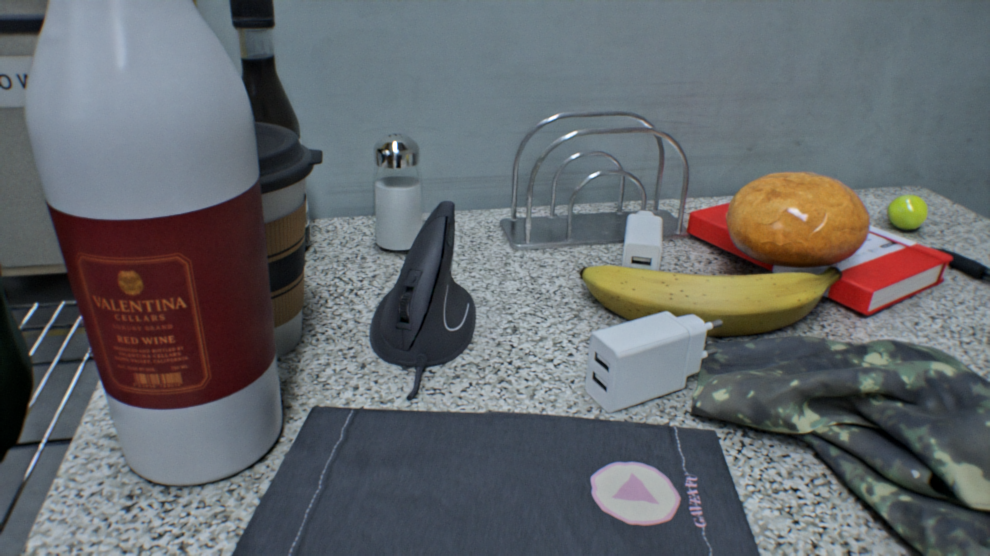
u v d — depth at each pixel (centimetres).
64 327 72.8
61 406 57.3
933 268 52.1
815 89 67.4
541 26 59.7
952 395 34.9
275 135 41.2
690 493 33.5
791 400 35.8
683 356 39.7
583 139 64.9
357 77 58.5
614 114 58.7
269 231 38.4
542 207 64.8
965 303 51.0
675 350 39.1
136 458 32.9
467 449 35.9
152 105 25.7
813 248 46.4
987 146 74.3
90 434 36.4
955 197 76.4
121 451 35.4
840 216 46.3
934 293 52.2
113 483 33.5
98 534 30.8
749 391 36.8
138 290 28.2
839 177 72.3
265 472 34.4
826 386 35.6
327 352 43.5
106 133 25.4
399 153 52.1
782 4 63.1
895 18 65.8
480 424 37.6
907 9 65.7
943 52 68.4
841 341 46.1
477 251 56.4
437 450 35.8
